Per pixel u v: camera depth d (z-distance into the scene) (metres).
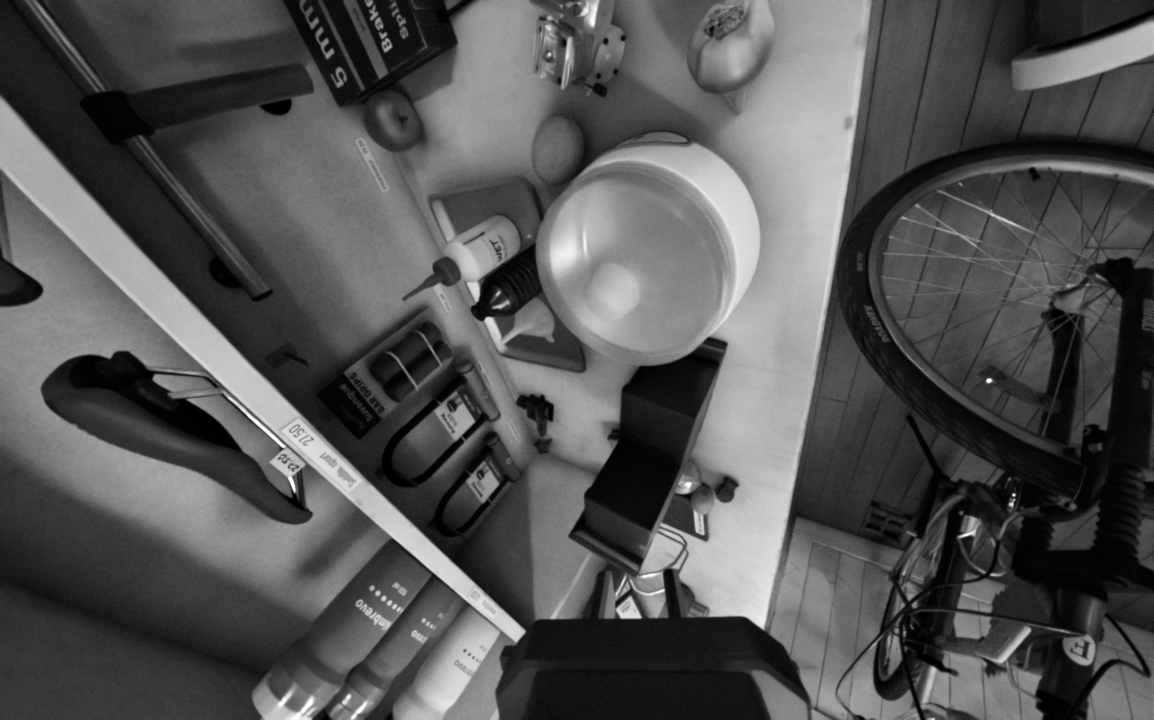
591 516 0.460
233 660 0.487
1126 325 0.443
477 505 0.825
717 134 0.303
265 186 0.435
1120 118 0.580
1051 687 0.367
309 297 0.495
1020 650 0.445
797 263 0.332
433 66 0.409
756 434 0.499
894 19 0.668
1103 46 0.454
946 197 0.790
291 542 0.527
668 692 0.119
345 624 0.378
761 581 0.758
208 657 0.461
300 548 0.538
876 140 0.798
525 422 0.910
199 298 0.405
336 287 0.520
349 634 0.376
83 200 0.178
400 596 0.412
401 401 0.633
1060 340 0.557
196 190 0.387
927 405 0.521
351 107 0.492
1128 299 0.455
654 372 0.433
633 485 0.435
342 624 0.378
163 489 0.406
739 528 0.674
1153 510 0.395
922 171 0.684
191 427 0.330
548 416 0.810
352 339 0.550
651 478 0.439
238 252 0.383
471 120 0.429
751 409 0.476
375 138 0.445
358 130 0.505
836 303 1.076
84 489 0.355
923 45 0.668
